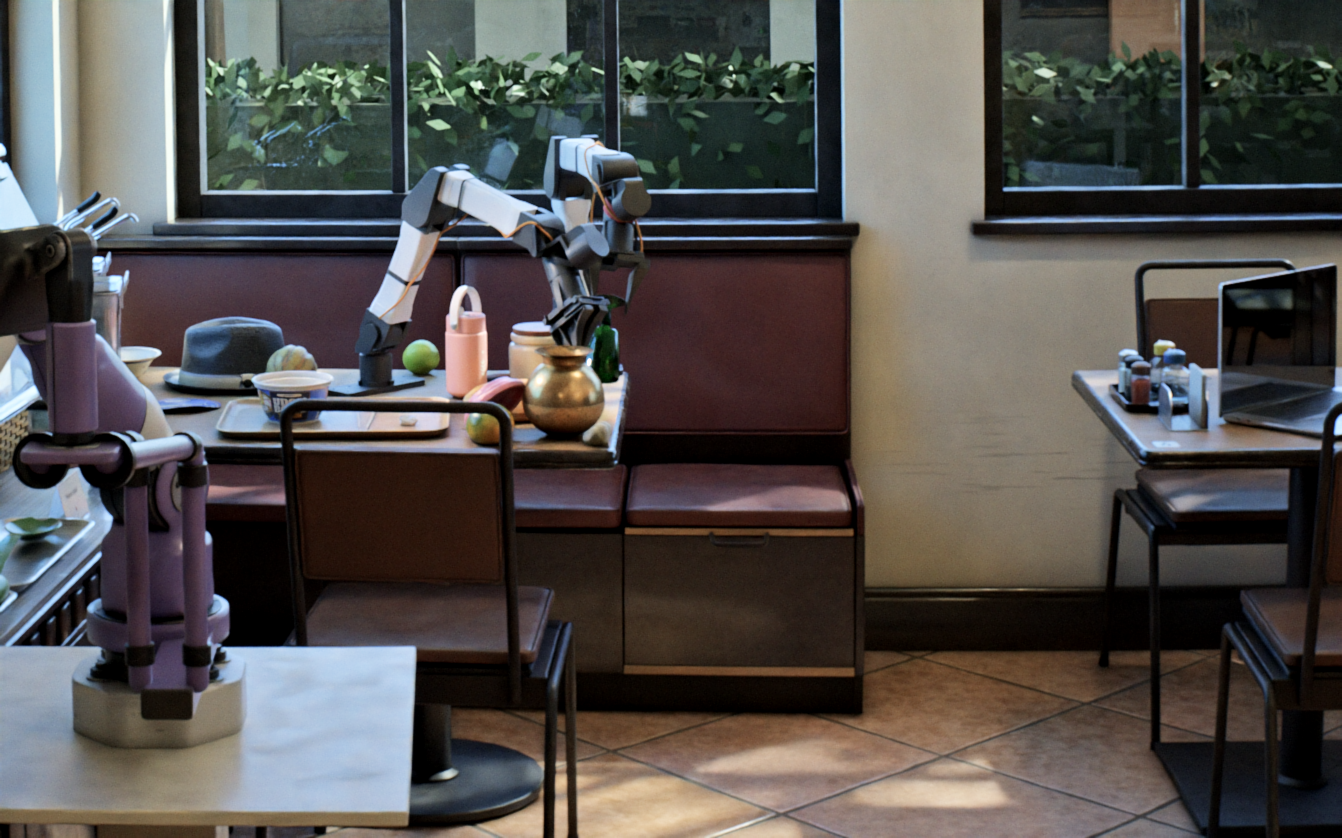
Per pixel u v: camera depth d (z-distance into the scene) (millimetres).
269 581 4651
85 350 1494
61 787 1751
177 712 1718
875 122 4945
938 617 4924
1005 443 4918
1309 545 3917
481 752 4292
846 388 4880
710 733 4440
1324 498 3231
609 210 4158
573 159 4367
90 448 1490
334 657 2088
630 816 4005
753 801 4060
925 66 4928
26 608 2367
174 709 1718
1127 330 4877
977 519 4929
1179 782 3988
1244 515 4225
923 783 4117
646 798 4092
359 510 3438
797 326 4893
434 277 5014
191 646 1729
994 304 4916
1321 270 3997
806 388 4880
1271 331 3911
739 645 4521
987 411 4922
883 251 4947
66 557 2577
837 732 4420
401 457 3407
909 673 4777
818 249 4937
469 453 3390
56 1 5015
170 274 5097
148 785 1755
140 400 1849
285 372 4106
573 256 4016
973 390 4925
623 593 4554
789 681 4546
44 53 4993
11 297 1504
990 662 4830
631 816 4005
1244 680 4620
